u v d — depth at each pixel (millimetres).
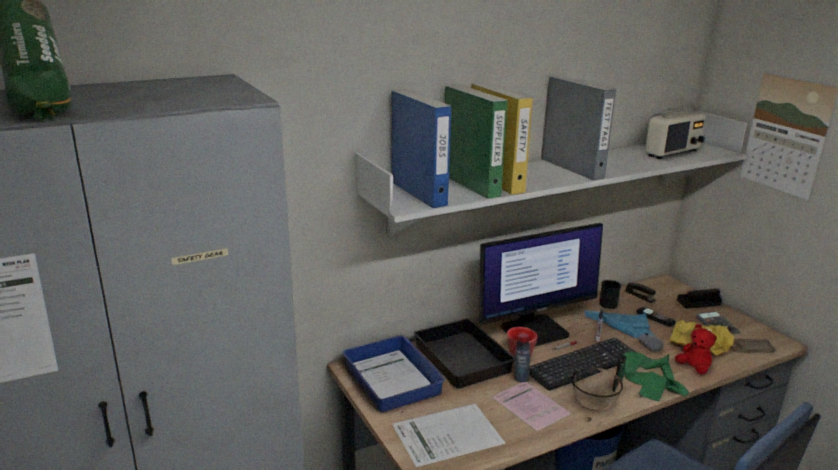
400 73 2206
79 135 1420
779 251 2687
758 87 2647
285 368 1865
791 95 2527
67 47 1747
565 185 2317
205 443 1832
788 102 2542
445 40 2239
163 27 1834
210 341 1730
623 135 2764
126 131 1459
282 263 1746
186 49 1880
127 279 1575
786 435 1931
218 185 1595
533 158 2589
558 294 2638
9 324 1489
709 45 2808
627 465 2391
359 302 2454
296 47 2020
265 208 1670
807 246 2579
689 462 2421
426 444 2077
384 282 2474
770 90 2598
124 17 1782
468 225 2559
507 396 2302
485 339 2571
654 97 2768
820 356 2609
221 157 1575
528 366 2365
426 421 2178
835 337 2542
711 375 2434
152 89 1739
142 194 1522
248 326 1765
